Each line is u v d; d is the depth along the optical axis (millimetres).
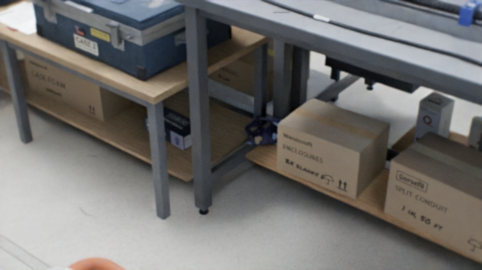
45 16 2637
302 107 2672
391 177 2361
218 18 2205
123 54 2450
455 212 2233
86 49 2586
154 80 2453
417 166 2300
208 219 2674
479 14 1845
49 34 2709
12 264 2468
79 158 3031
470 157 2342
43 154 3059
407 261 2471
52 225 2649
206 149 2541
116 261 2479
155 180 2591
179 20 2458
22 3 3070
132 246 2546
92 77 2532
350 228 2625
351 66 2943
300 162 2592
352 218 2675
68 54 2634
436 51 1815
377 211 2454
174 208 2733
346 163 2462
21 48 2816
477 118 2694
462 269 2436
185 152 2853
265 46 2821
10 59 2907
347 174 2481
